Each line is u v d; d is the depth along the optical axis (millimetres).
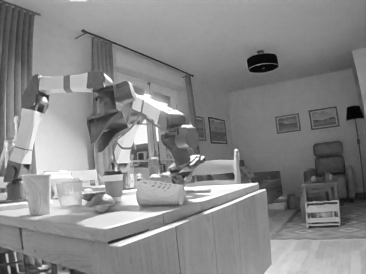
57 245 628
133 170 1868
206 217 712
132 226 529
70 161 2735
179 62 4292
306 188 3173
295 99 5624
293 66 4820
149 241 518
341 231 2594
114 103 895
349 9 2826
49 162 2528
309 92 5476
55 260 633
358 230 2520
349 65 4854
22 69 2220
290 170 5628
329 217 2822
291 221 3396
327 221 2827
